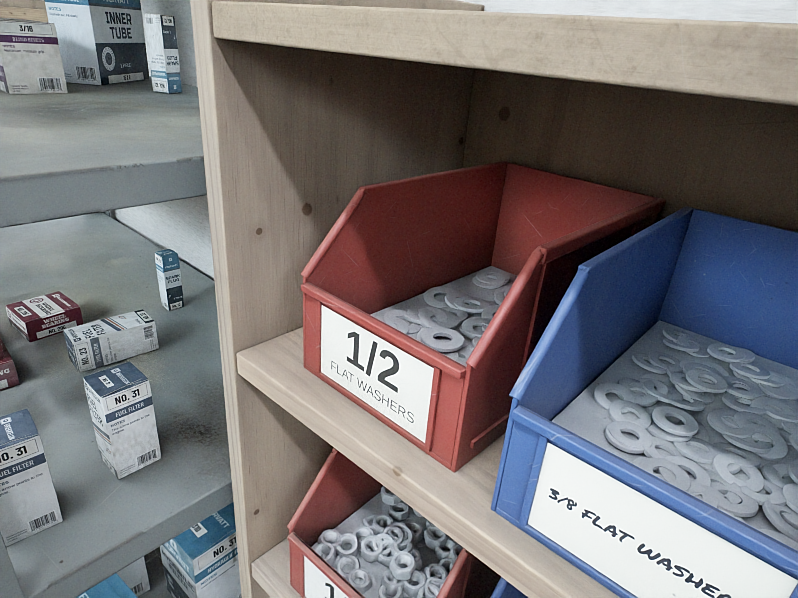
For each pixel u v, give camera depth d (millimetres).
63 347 722
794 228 360
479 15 191
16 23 575
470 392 281
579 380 314
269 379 374
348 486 494
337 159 407
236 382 410
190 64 828
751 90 144
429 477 299
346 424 334
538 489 254
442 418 297
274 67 342
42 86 610
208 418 614
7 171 320
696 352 371
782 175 356
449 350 360
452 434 295
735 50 144
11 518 443
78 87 691
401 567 457
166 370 692
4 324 763
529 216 481
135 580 754
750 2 349
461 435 292
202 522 713
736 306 380
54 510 467
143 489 516
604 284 286
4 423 441
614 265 287
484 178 464
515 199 486
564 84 438
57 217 337
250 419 434
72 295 855
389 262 411
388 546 473
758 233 358
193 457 558
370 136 424
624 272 307
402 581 440
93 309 820
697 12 370
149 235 1120
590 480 233
